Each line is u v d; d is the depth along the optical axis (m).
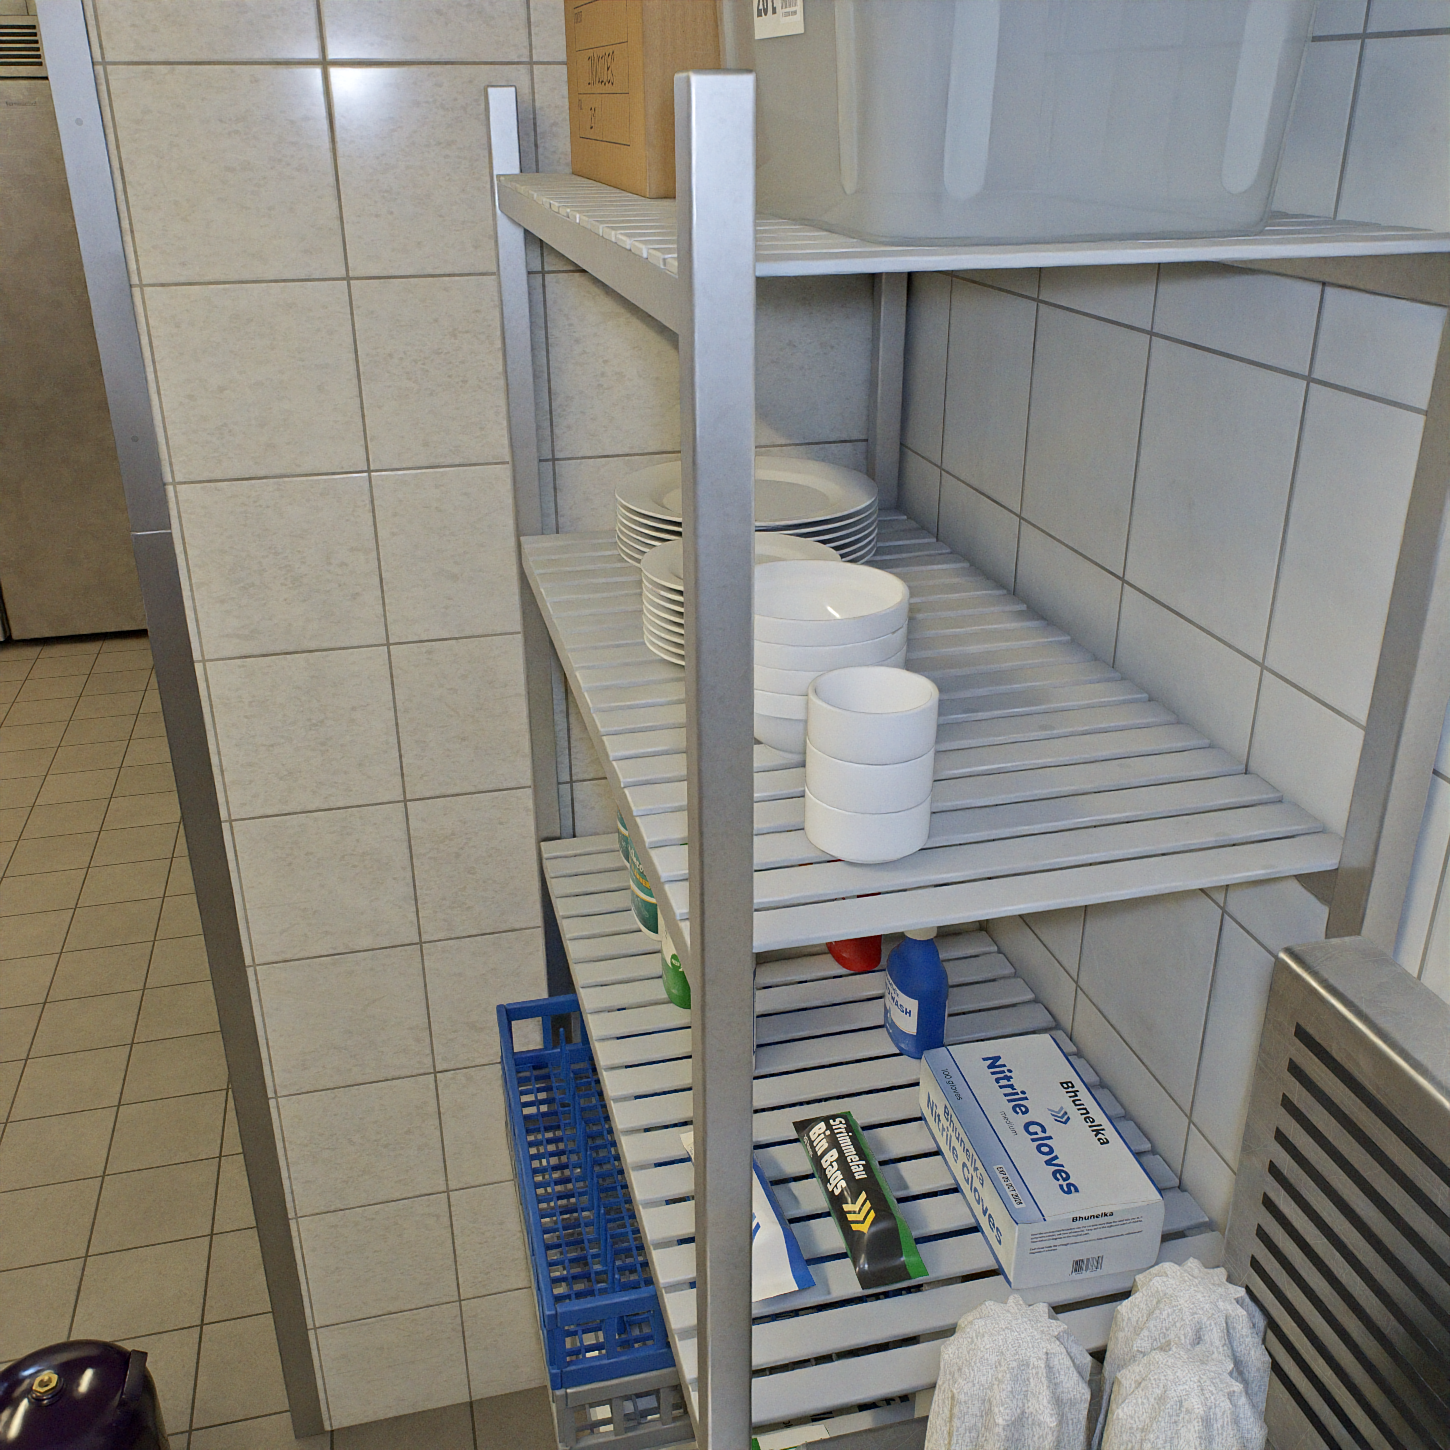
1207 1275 0.677
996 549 1.413
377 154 1.411
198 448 1.479
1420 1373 0.650
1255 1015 1.053
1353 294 0.867
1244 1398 0.585
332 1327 1.982
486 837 1.739
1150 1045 1.213
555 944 1.770
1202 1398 0.578
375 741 1.655
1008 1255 1.056
